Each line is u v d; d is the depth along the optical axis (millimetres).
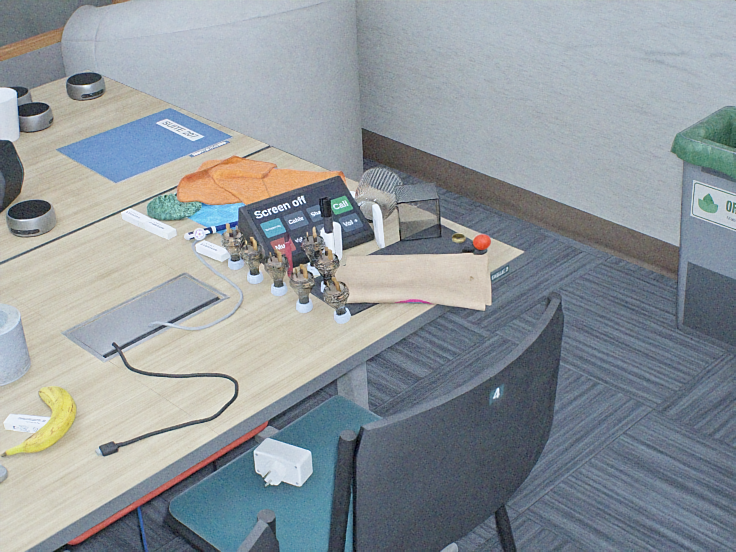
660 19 3165
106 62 3388
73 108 2820
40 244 2274
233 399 1824
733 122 3053
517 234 3720
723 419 2912
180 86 3351
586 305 3364
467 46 3694
